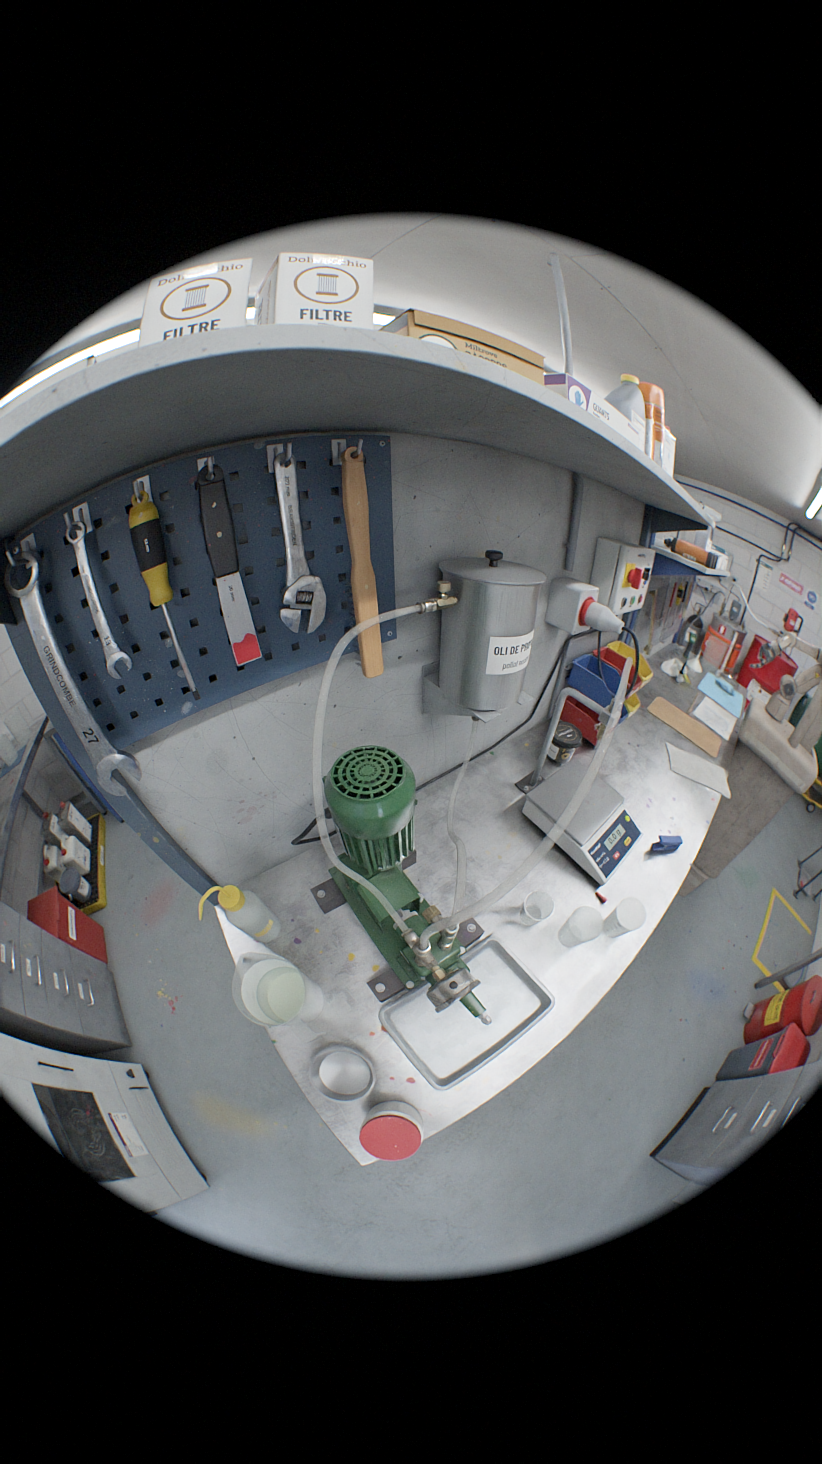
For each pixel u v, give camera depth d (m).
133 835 1.669
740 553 1.735
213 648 0.339
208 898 0.560
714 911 1.189
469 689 0.496
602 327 0.269
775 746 0.729
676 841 0.624
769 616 1.741
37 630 0.163
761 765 0.840
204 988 1.074
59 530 0.145
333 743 0.571
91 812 1.768
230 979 1.133
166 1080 0.656
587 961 0.491
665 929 1.202
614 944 0.506
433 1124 0.287
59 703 0.235
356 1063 0.378
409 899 0.483
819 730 0.569
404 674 0.574
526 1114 0.675
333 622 0.416
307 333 0.063
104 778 0.283
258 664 0.388
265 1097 0.729
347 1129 0.276
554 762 0.887
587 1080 0.740
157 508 0.207
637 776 0.833
